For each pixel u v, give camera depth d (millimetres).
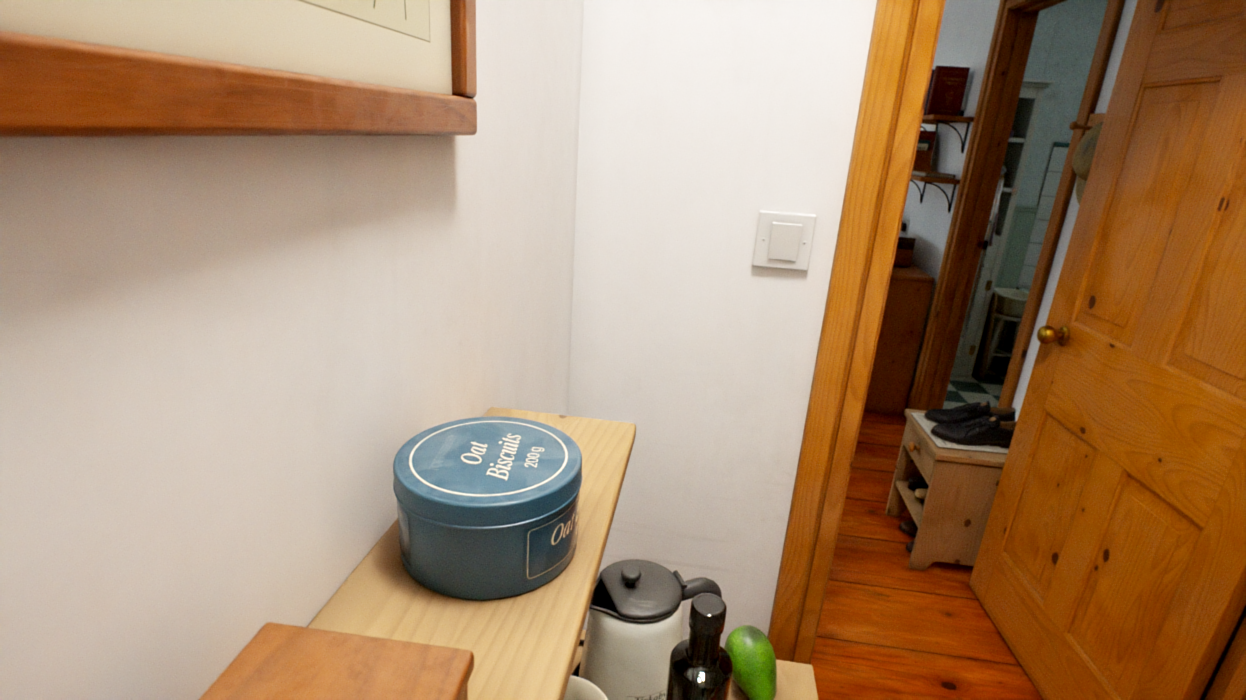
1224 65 1317
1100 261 1663
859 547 2365
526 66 692
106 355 232
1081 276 1727
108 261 229
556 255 927
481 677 350
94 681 241
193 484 281
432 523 392
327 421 382
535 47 718
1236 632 1341
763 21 903
